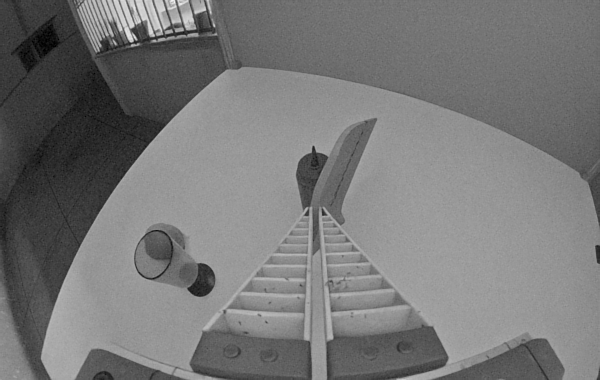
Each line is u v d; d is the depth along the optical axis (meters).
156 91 1.634
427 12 0.427
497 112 0.545
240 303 0.072
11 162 1.733
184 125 0.627
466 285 0.353
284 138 0.567
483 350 0.278
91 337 0.278
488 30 0.381
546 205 0.427
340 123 0.591
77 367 0.219
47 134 2.648
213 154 0.550
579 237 0.358
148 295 0.356
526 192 0.454
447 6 0.389
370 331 0.065
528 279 0.335
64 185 1.709
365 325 0.064
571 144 0.443
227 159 0.538
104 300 0.335
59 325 0.267
